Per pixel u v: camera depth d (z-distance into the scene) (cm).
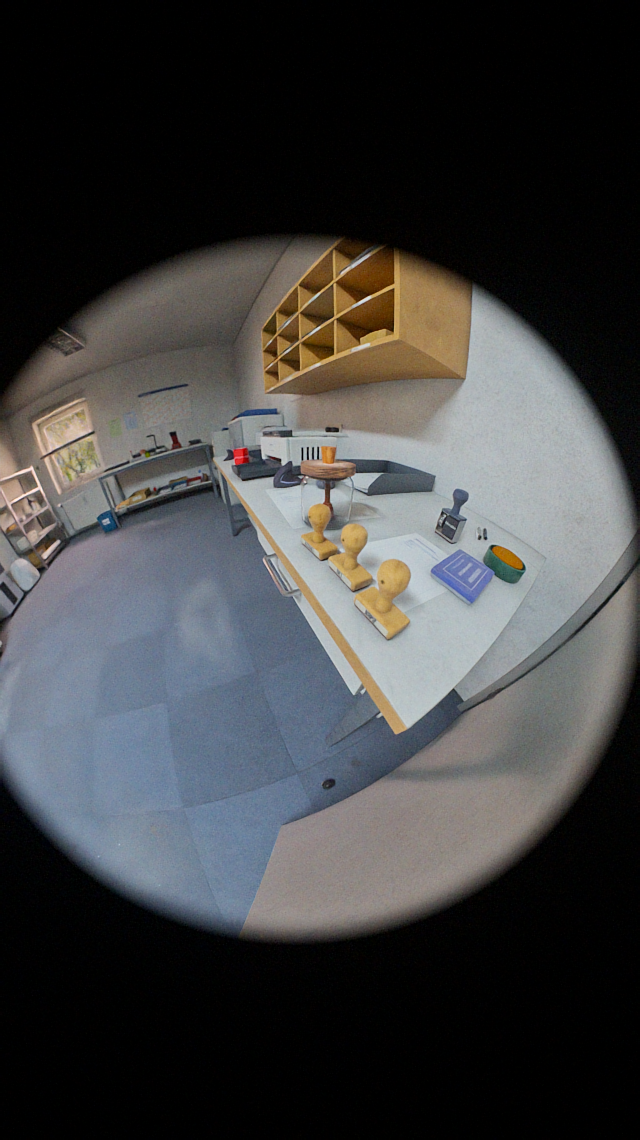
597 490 15.1
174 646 106.1
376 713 25.9
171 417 238.7
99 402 164.5
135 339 106.5
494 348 20.0
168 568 163.3
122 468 206.0
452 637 19.2
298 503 48.0
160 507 301.9
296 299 40.0
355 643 19.7
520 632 44.5
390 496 54.2
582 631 22.9
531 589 39.3
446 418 46.3
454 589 23.6
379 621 19.7
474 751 29.5
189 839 39.1
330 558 27.5
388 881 9.0
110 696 79.0
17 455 122.1
